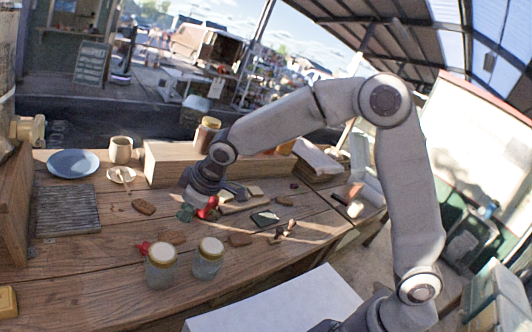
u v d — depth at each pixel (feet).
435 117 10.363
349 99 0.895
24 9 7.564
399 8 20.968
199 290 1.638
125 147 2.517
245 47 31.803
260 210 2.886
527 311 2.621
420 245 0.916
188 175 1.366
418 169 0.855
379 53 41.213
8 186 0.923
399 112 0.804
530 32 9.945
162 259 1.403
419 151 0.835
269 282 3.855
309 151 4.728
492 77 23.828
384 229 9.582
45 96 8.704
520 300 2.945
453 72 31.713
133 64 20.914
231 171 3.140
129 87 14.093
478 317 3.163
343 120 0.931
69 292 1.152
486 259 8.166
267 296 1.949
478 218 7.545
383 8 23.107
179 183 1.420
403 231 0.944
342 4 25.207
